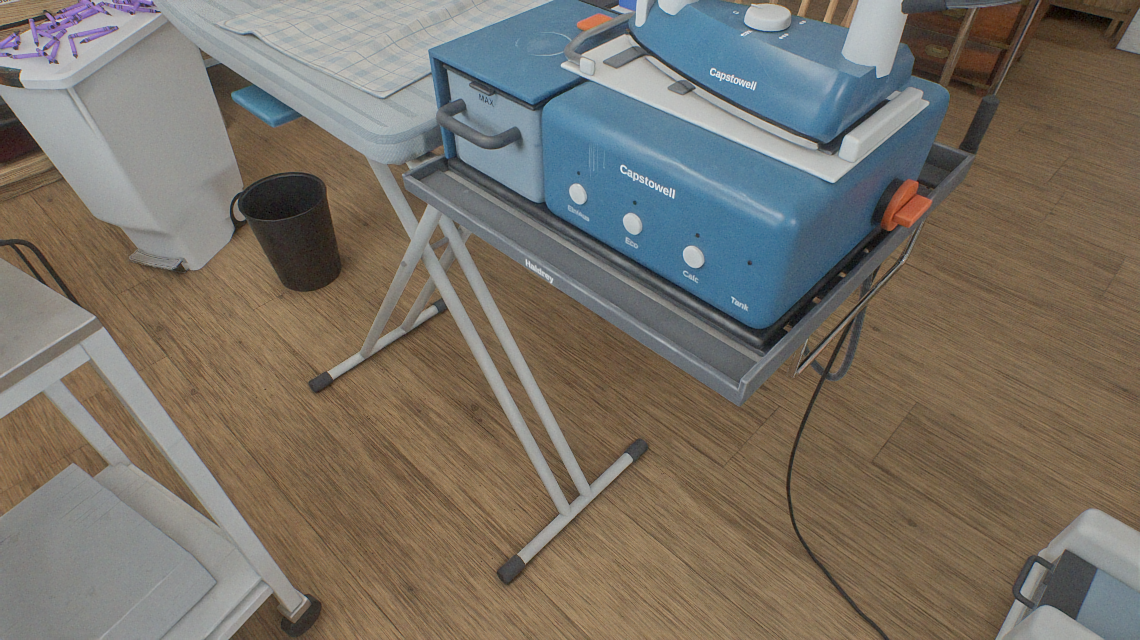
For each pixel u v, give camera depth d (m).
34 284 0.701
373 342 1.541
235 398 1.593
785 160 0.472
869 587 1.269
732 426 1.528
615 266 0.596
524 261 0.598
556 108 0.538
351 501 1.401
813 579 1.280
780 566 1.298
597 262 0.609
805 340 0.538
